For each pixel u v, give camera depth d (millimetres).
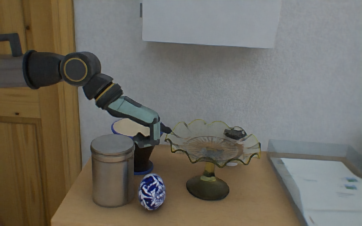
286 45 908
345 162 980
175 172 868
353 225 685
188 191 785
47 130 1163
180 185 808
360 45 899
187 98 979
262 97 966
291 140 1012
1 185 1262
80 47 939
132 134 896
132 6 891
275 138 1012
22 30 1042
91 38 928
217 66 939
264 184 834
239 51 921
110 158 662
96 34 923
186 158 948
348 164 969
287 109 976
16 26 1038
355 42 896
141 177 834
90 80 608
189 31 807
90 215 679
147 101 988
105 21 909
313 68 928
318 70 929
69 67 594
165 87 970
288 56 919
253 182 841
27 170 1231
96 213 686
